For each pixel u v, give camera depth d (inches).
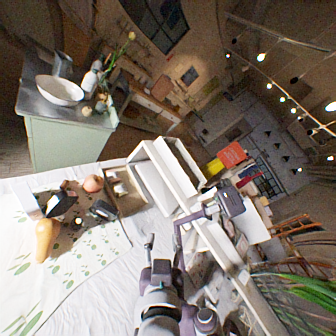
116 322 9.85
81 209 14.79
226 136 217.29
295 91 94.82
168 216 26.60
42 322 7.65
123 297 11.65
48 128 17.26
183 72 133.66
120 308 10.70
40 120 15.18
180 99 163.96
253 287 21.31
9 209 9.00
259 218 24.75
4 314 7.17
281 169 171.46
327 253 59.18
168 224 25.20
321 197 102.62
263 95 163.81
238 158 46.25
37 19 46.66
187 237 26.97
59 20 55.91
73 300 8.85
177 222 19.30
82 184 16.76
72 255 10.89
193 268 21.91
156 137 108.49
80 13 53.49
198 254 25.40
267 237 24.35
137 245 17.77
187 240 26.38
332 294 15.08
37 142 17.93
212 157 236.35
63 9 51.51
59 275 9.07
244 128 196.53
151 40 86.90
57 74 19.24
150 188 26.06
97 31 64.16
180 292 4.20
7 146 26.83
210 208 15.85
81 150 27.22
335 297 14.91
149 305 3.13
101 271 12.06
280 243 70.12
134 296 12.52
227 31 94.39
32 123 14.73
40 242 8.54
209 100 192.65
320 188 116.85
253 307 17.20
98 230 14.94
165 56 105.81
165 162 23.88
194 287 19.51
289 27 63.87
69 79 22.82
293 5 63.70
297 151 153.68
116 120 24.93
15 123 30.75
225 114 215.68
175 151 27.90
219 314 18.90
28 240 8.87
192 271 21.25
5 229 8.38
